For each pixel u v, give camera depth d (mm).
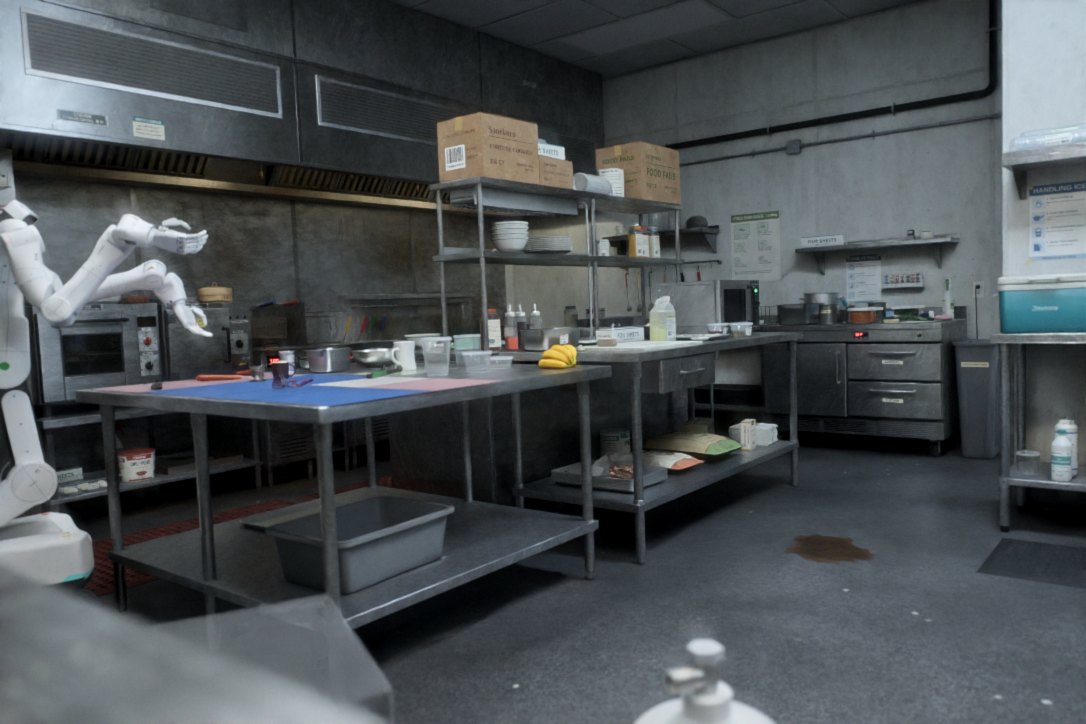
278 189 6056
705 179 7047
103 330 4519
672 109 7187
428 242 7490
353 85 5251
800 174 6538
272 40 4798
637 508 3471
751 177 6791
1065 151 3691
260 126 4744
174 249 2836
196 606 3212
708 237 6916
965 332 5833
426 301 7363
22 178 4909
